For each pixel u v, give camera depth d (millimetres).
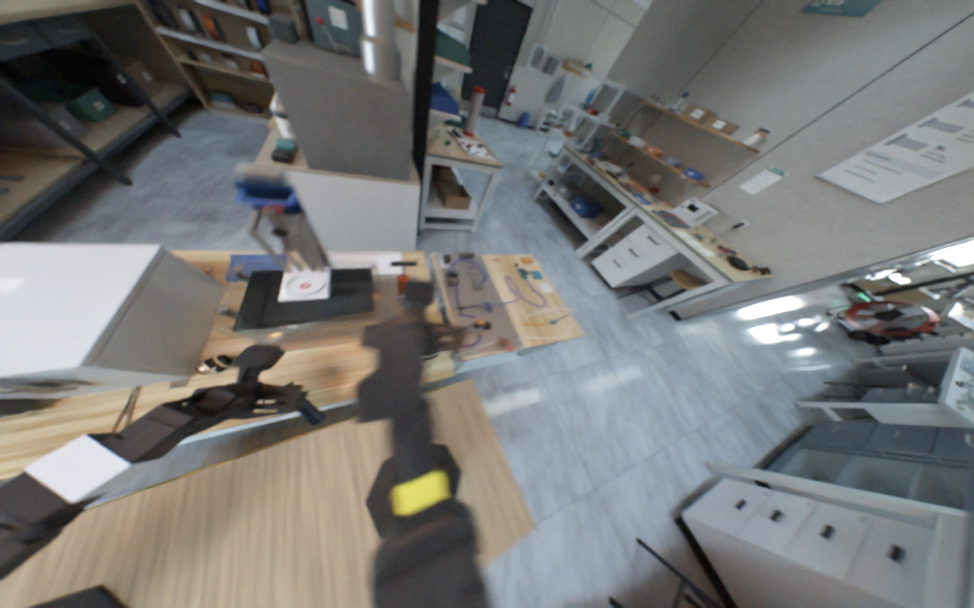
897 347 3236
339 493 495
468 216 2170
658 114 2365
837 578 767
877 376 2667
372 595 188
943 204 1220
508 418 1331
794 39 1577
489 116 5943
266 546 426
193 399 294
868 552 820
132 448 227
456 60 1157
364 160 1008
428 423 221
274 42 752
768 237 1787
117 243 1348
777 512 1052
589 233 2586
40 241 1243
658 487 1318
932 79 1210
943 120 1193
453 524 218
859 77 1387
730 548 1022
